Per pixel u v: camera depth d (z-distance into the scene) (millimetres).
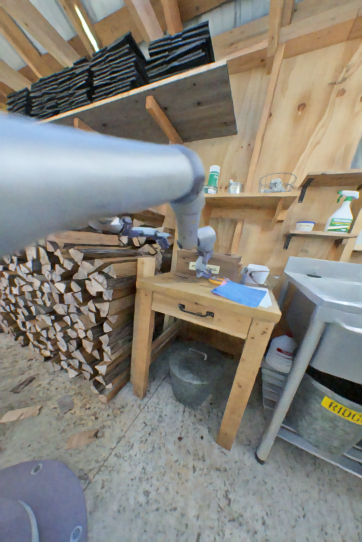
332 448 538
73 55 1003
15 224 86
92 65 917
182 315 620
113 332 714
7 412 696
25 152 85
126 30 1008
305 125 896
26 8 800
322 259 979
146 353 741
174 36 718
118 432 674
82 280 743
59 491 483
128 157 141
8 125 84
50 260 732
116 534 443
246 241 1135
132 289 760
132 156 145
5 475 502
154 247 978
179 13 895
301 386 582
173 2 841
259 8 843
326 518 510
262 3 827
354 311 395
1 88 1466
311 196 944
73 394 810
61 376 902
